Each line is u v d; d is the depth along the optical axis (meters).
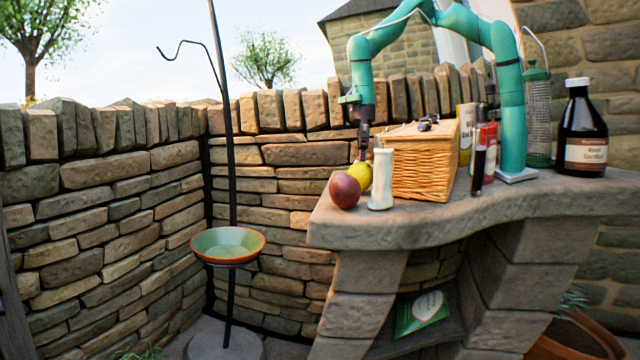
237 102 1.016
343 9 3.033
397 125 0.533
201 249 0.685
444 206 0.186
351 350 0.284
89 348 0.684
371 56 0.531
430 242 0.183
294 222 0.810
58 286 0.657
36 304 0.606
